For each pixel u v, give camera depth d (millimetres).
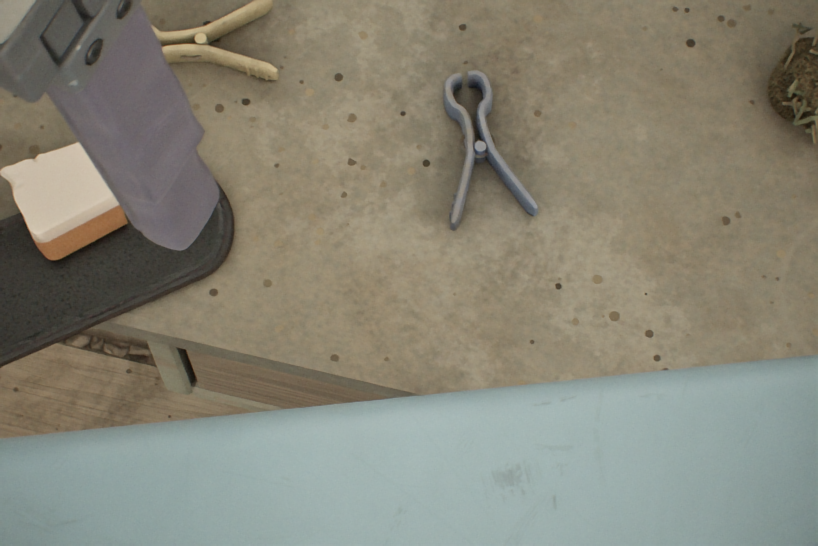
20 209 839
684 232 861
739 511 458
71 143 878
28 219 832
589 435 464
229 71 887
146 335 862
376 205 867
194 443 466
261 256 860
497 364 844
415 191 868
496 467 462
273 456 464
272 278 857
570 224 863
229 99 883
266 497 461
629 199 866
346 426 467
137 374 1409
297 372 858
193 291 856
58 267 849
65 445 467
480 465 463
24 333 845
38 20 340
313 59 888
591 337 847
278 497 461
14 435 1397
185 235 453
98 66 370
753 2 894
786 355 843
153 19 895
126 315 854
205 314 853
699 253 858
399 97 882
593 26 891
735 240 859
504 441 464
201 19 895
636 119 877
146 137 403
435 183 869
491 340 847
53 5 342
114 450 466
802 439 463
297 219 865
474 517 459
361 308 853
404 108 880
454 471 462
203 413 1400
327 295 855
